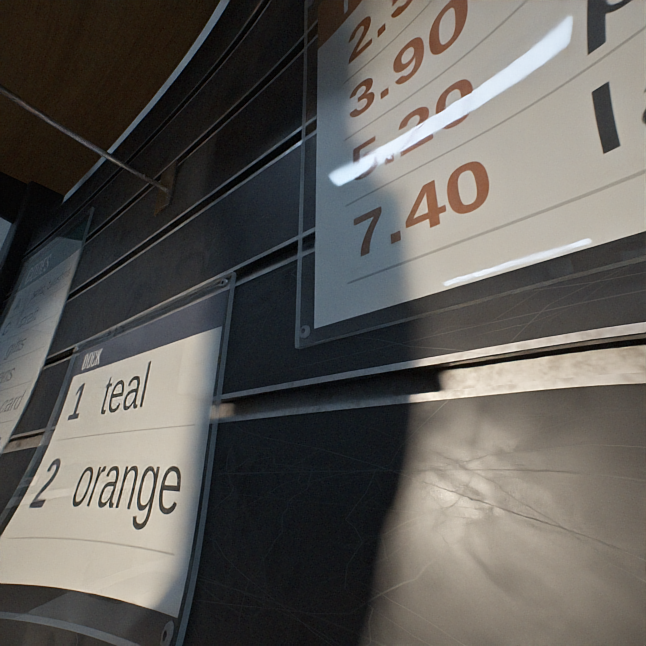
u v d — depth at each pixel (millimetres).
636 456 83
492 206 119
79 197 519
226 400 184
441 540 101
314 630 117
